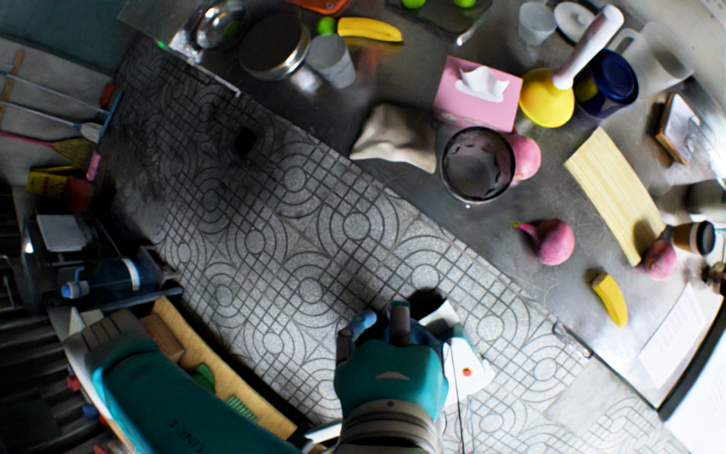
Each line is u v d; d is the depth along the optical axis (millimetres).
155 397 132
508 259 459
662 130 337
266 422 1335
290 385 1512
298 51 481
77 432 786
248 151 1558
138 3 644
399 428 131
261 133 1538
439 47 482
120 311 232
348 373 182
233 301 1592
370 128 497
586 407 1097
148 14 620
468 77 386
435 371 178
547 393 1167
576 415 1111
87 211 2044
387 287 1376
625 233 390
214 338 1638
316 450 1266
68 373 1008
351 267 1418
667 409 357
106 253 1594
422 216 1334
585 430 1085
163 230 1736
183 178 1685
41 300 1075
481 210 471
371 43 513
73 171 2062
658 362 359
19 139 1315
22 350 828
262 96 571
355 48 521
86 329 196
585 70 357
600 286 385
